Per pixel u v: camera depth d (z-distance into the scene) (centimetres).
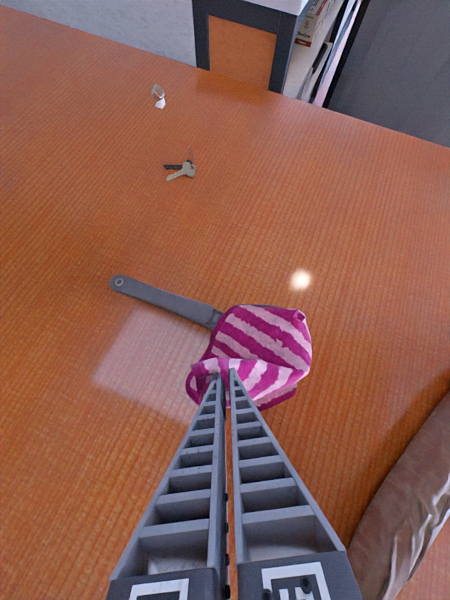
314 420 25.7
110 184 35.2
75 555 21.2
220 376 16.8
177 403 25.7
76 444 24.0
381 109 76.2
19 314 28.1
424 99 64.0
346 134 41.0
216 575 7.4
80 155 36.8
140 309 29.0
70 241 31.7
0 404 24.9
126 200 34.3
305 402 26.2
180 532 8.4
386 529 20.3
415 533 20.1
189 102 42.0
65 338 27.4
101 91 42.0
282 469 10.4
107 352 27.1
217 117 41.0
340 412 26.1
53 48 45.5
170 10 45.0
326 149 39.6
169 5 44.4
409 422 26.0
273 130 40.5
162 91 39.9
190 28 46.2
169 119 40.3
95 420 24.8
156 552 8.9
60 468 23.3
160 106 40.9
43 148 37.0
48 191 34.3
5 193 33.8
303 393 26.5
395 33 66.2
